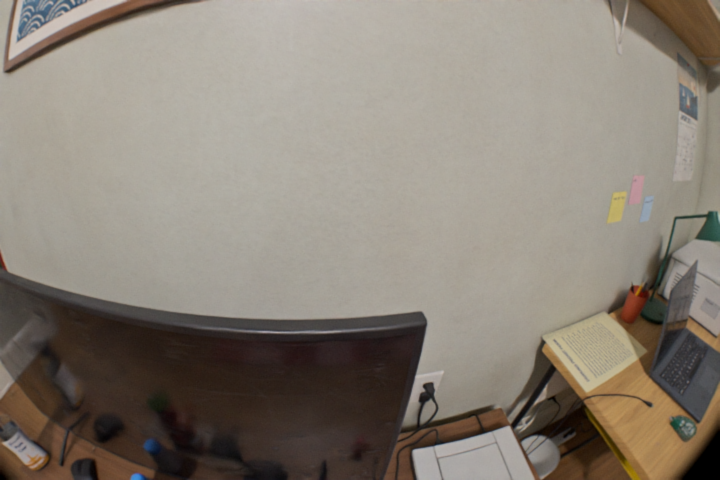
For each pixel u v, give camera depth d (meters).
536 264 0.472
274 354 0.195
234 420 0.221
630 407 0.232
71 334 0.184
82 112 0.334
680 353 0.252
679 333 0.296
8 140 0.315
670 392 0.186
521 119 0.396
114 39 0.312
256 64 0.350
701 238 0.282
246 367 0.198
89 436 0.265
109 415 0.228
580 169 0.429
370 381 0.211
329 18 0.342
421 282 0.454
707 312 0.265
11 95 0.292
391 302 0.459
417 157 0.399
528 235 0.452
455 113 0.387
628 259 0.521
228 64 0.347
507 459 0.346
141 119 0.352
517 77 0.378
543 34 0.360
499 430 0.432
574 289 0.510
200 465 0.266
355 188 0.404
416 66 0.366
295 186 0.397
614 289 0.544
